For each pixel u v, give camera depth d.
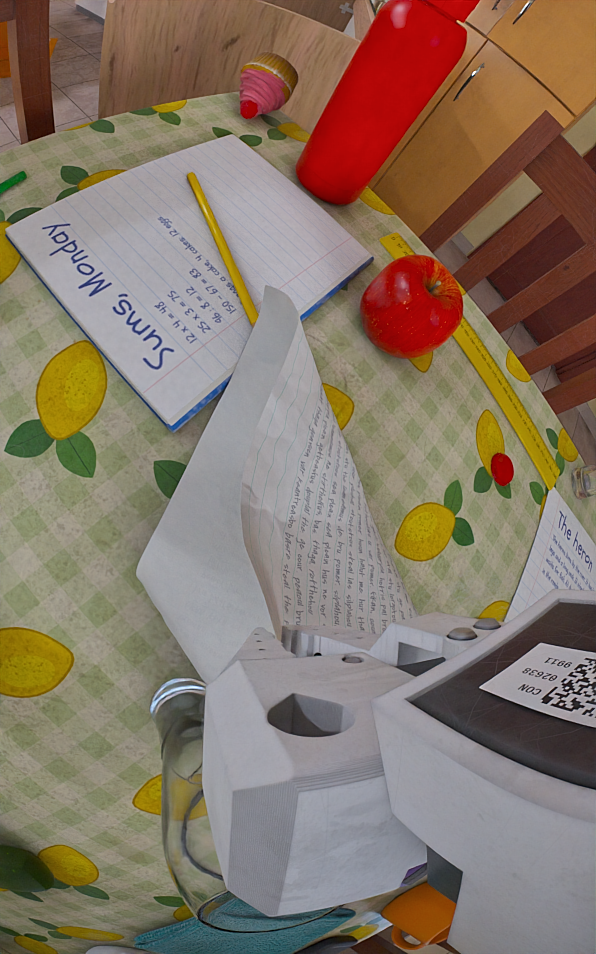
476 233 1.659
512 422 0.317
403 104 0.232
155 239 0.255
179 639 0.161
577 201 0.382
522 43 0.701
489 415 0.313
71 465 0.194
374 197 0.374
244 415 0.235
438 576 0.240
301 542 0.162
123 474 0.201
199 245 0.265
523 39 0.688
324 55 0.500
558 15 0.541
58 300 0.223
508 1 0.645
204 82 0.580
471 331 0.340
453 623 0.070
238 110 0.362
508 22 0.671
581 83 0.673
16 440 0.187
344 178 0.307
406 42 0.187
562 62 0.663
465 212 0.499
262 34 0.481
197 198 0.277
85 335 0.222
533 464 0.314
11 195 0.238
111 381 0.218
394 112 0.240
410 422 0.278
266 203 0.304
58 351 0.213
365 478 0.249
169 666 0.171
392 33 0.188
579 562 0.294
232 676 0.056
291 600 0.139
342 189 0.320
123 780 0.134
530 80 0.802
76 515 0.185
